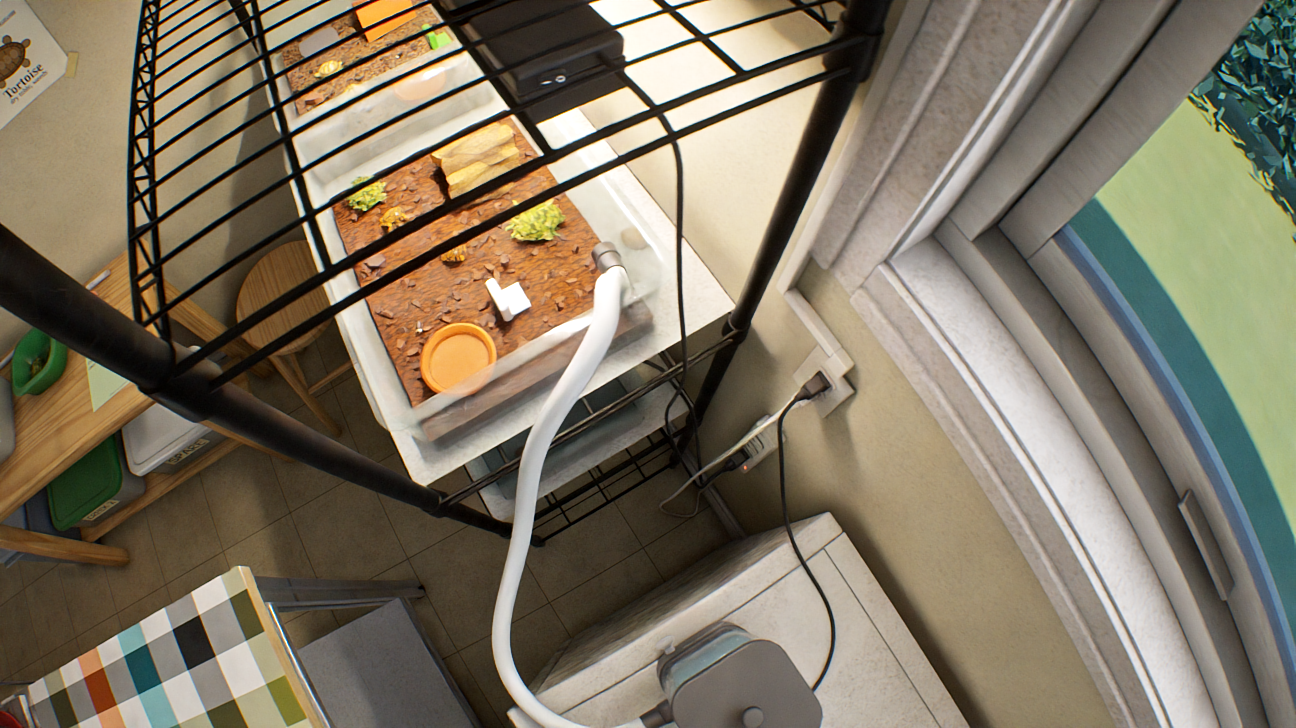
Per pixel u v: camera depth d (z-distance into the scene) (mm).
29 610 1311
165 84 870
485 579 1506
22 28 544
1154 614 333
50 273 138
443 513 646
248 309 1274
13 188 744
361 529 1548
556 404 551
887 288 470
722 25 491
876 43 302
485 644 1433
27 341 914
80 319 155
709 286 733
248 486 1582
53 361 890
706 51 539
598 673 692
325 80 279
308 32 300
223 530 1520
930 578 648
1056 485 385
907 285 457
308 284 228
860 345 572
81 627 1325
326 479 1603
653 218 772
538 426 572
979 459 441
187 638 636
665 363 1174
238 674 624
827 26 337
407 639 1224
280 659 645
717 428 1201
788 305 672
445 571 1511
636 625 881
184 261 1264
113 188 953
